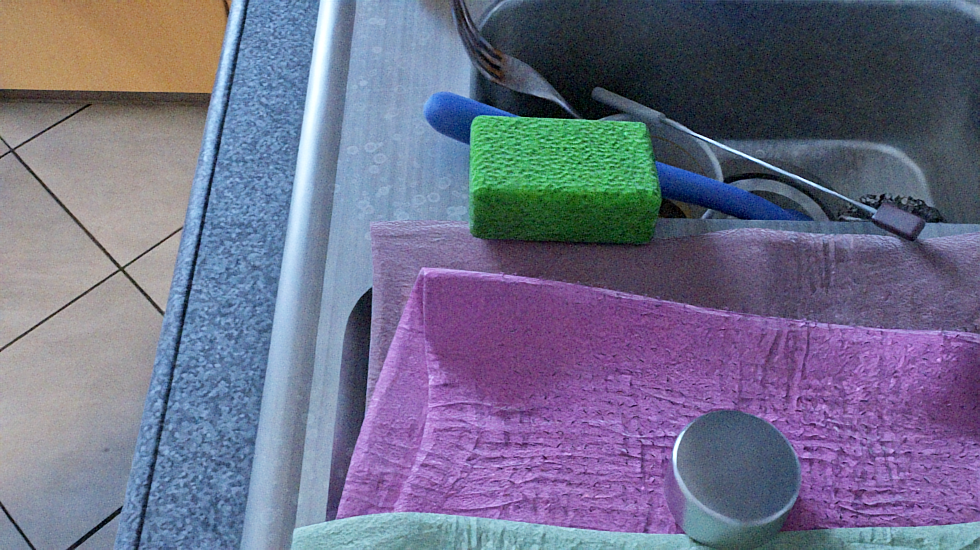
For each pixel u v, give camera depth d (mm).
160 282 1473
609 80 605
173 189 1566
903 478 397
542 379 418
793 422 409
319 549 376
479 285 419
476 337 421
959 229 466
